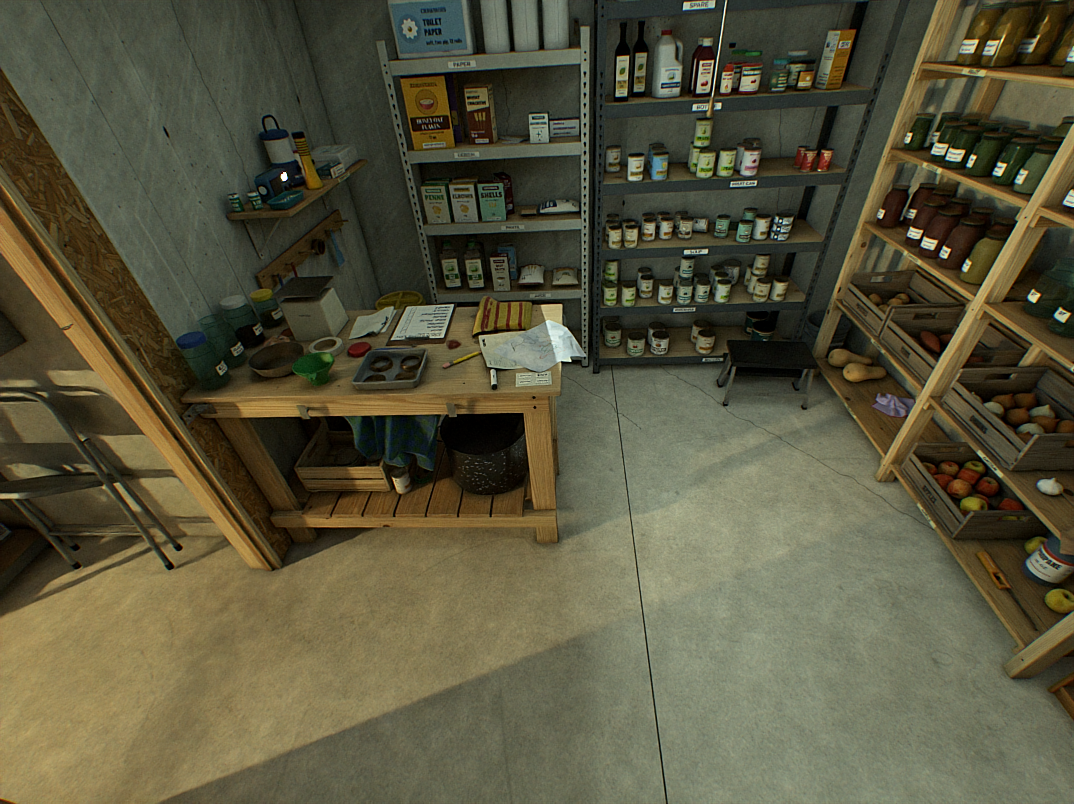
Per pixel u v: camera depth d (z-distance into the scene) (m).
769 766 1.372
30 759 1.488
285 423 2.032
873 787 1.323
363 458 2.060
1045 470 1.527
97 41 1.249
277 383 1.517
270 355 1.602
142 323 1.365
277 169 1.828
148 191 1.392
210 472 1.608
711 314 3.053
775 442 2.391
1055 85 1.340
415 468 2.047
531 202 2.661
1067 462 1.495
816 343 2.681
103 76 1.263
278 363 1.605
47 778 1.446
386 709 1.543
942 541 1.906
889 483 2.149
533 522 1.854
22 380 1.597
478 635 1.714
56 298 1.206
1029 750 1.368
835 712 1.467
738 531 1.995
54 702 1.616
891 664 1.564
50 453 1.824
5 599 1.935
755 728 1.446
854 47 2.144
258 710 1.561
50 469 1.885
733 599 1.766
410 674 1.623
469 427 1.827
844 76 2.225
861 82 2.255
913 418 1.924
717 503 2.114
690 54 2.214
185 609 1.857
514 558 1.953
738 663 1.593
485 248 2.838
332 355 1.498
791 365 2.452
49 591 1.953
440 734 1.480
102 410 1.670
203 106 1.607
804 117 2.353
